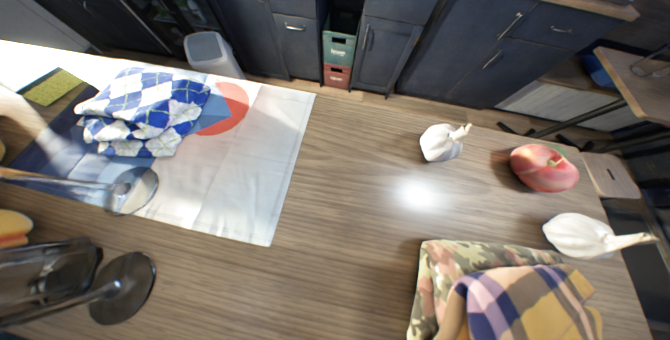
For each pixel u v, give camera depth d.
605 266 0.188
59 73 0.229
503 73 1.192
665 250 1.202
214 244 0.177
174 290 0.160
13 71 0.216
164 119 0.196
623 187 0.896
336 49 1.260
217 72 1.218
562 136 1.541
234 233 0.182
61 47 1.411
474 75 1.256
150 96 0.208
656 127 1.374
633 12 0.754
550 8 0.820
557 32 0.903
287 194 0.202
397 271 0.177
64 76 0.234
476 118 1.599
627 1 0.755
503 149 0.244
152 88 0.214
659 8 0.980
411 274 0.176
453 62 1.197
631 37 1.136
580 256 0.166
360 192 0.208
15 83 0.208
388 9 0.923
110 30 1.430
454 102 1.613
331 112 0.253
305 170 0.215
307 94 0.261
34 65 0.223
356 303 0.164
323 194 0.204
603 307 0.172
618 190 0.887
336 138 0.236
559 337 0.116
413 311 0.158
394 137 0.242
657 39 1.109
